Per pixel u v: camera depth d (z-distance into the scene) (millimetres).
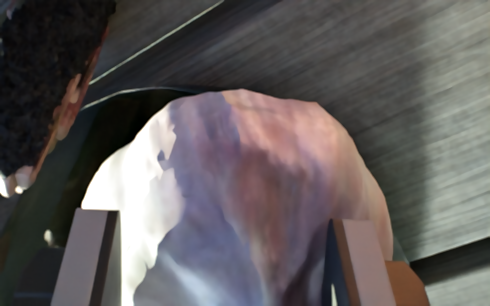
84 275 115
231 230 133
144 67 320
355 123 293
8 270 409
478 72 267
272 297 133
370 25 268
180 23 289
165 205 136
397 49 270
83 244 122
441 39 264
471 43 261
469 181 294
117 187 144
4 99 245
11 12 266
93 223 126
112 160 150
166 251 135
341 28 272
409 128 288
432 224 311
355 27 270
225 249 133
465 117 278
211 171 135
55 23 263
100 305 110
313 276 138
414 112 283
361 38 272
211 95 146
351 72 281
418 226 313
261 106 147
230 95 146
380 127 291
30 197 370
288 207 138
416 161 295
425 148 291
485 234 306
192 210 134
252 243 133
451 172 294
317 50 280
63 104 260
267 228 136
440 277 327
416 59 271
